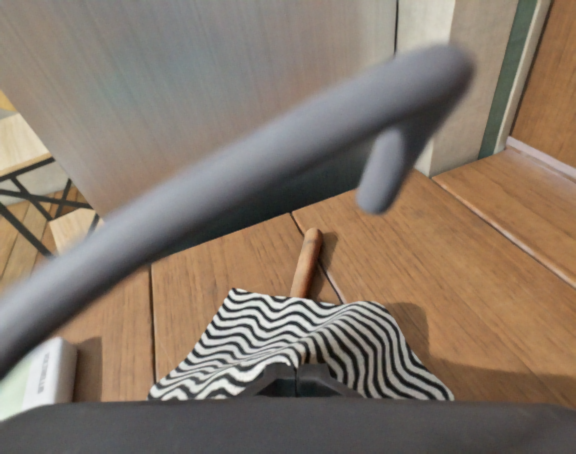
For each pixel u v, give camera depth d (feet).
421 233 1.054
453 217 1.081
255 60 1.054
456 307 0.862
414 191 1.198
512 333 0.798
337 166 1.400
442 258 0.975
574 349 0.756
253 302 0.959
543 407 0.417
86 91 0.965
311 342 0.613
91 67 0.936
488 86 1.105
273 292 0.982
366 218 1.140
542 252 0.939
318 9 1.030
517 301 0.851
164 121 1.074
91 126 1.020
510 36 1.026
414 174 1.266
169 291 1.051
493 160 1.246
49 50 0.890
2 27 0.840
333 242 1.086
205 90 1.058
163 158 1.143
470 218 1.067
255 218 1.424
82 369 0.912
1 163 4.421
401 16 1.113
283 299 0.917
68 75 0.932
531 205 1.064
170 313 0.990
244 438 0.349
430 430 0.367
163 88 1.018
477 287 0.893
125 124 1.044
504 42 1.028
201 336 0.914
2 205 4.486
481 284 0.898
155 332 0.955
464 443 0.350
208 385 0.666
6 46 0.862
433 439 0.354
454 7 0.914
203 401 0.413
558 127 1.109
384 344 0.723
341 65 1.152
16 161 4.401
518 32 1.026
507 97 1.161
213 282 1.047
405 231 1.070
